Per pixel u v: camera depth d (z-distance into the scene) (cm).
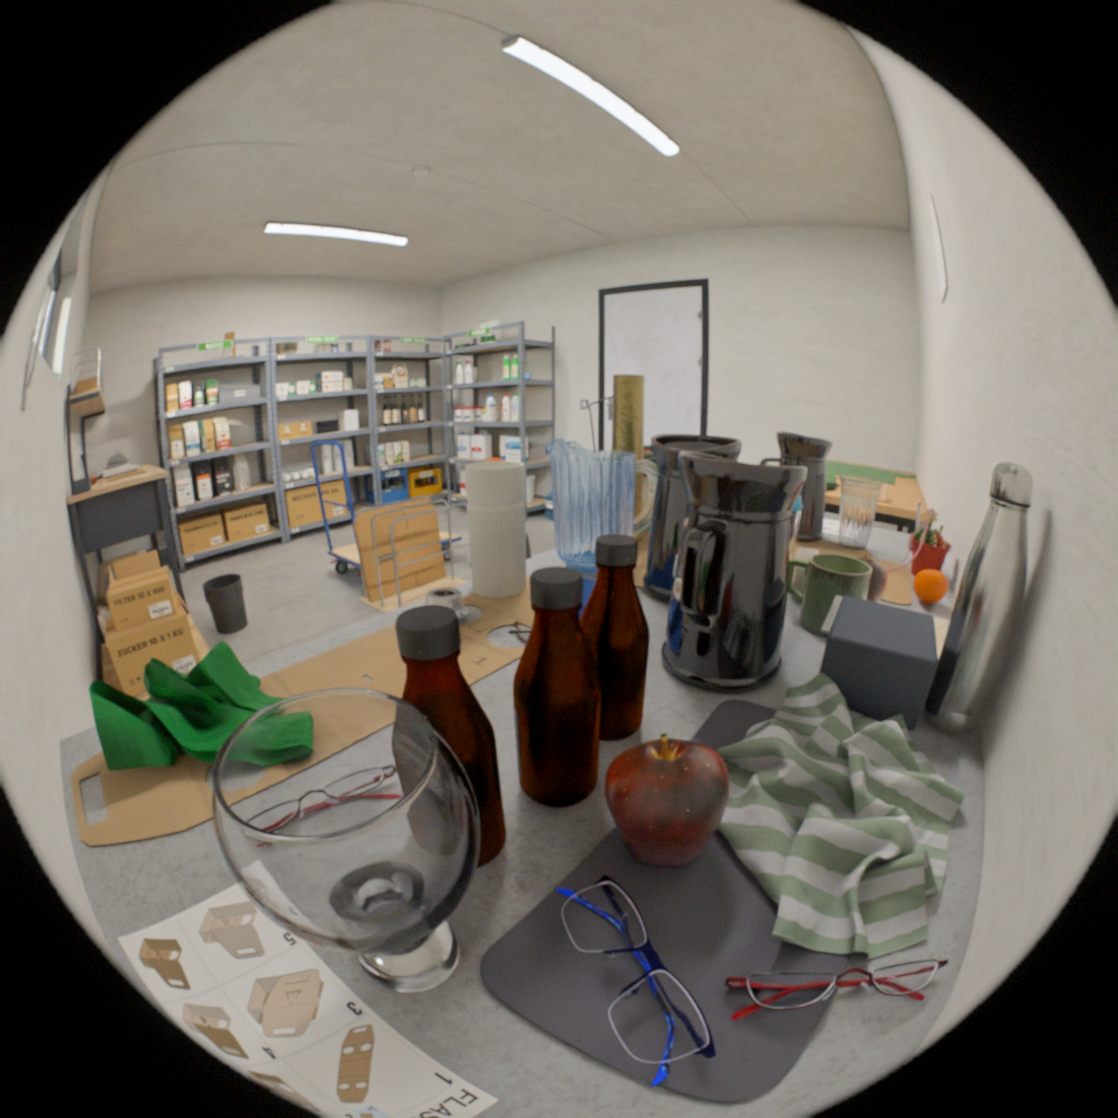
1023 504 26.8
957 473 79.8
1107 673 11.4
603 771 34.9
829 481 158.3
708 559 42.5
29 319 40.6
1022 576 27.7
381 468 446.9
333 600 266.2
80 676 105.1
